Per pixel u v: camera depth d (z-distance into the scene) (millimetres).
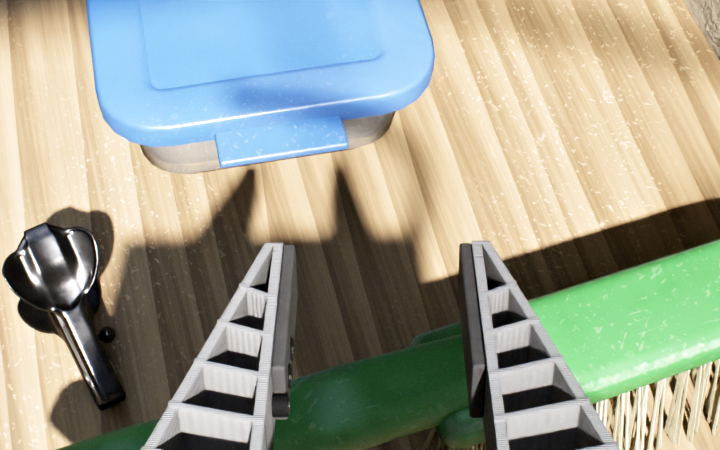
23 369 404
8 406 397
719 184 457
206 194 446
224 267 429
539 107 474
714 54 494
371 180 452
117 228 436
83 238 382
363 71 416
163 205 442
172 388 403
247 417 165
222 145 405
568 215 447
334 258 433
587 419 164
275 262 197
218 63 419
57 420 395
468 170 456
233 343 184
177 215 440
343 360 411
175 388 403
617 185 455
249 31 428
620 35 497
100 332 395
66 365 406
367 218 443
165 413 166
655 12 505
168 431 164
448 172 455
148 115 403
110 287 423
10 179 446
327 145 406
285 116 408
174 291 423
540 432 167
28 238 377
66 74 475
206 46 423
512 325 182
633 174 458
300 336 415
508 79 481
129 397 400
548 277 432
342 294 425
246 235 437
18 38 484
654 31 499
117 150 455
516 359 185
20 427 393
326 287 426
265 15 432
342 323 419
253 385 174
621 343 349
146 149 456
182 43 423
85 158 453
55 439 391
